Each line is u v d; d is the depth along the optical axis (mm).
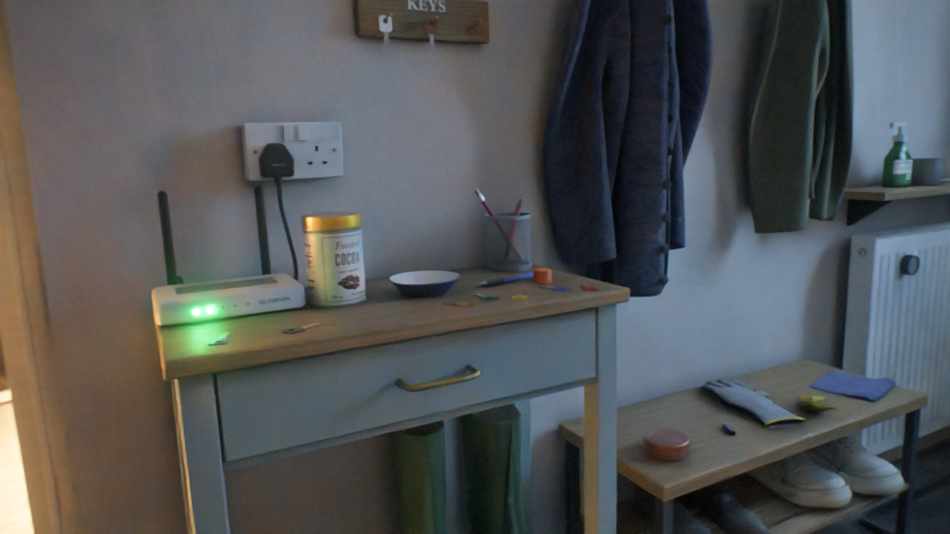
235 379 745
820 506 1363
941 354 1862
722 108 1467
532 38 1215
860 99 1693
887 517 1756
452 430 1250
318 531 1150
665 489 1087
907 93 1785
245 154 984
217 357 716
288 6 1007
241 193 1012
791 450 1233
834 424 1303
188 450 730
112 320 953
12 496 2025
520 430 1140
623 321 1416
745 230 1557
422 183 1151
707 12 1240
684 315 1501
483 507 1158
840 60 1472
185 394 721
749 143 1456
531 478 1287
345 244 908
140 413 987
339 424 812
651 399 1462
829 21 1440
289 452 795
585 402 1035
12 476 2156
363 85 1078
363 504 1183
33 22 861
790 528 1316
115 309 952
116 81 914
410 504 1098
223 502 757
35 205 890
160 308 824
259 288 891
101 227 930
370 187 1108
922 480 1949
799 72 1420
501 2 1175
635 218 1221
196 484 740
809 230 1669
